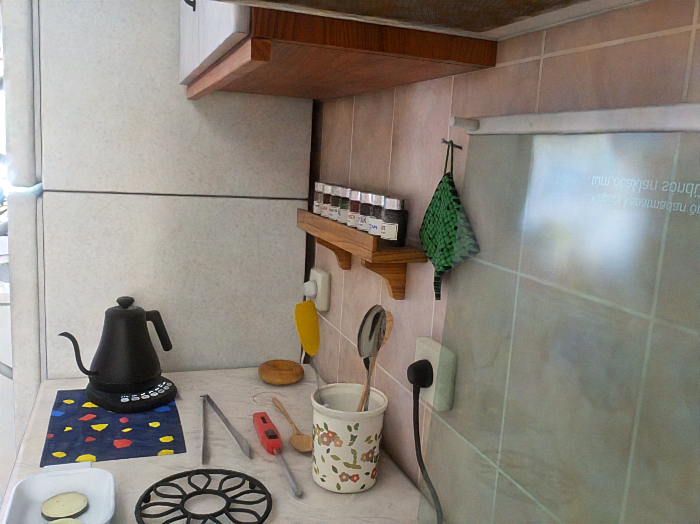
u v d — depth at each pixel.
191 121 1.337
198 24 0.977
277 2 0.640
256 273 1.448
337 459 0.924
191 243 1.384
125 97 1.283
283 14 0.677
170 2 1.280
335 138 1.356
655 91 0.545
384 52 0.725
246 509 0.855
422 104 0.966
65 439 1.049
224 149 1.372
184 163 1.348
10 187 3.917
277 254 1.457
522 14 0.626
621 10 0.582
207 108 1.344
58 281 1.302
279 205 1.438
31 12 1.204
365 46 0.715
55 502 0.845
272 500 0.907
